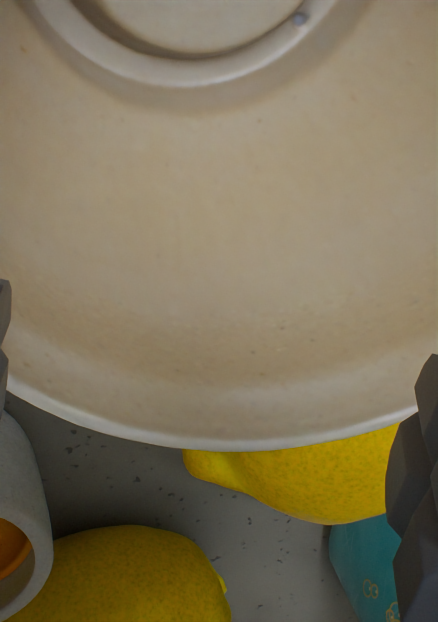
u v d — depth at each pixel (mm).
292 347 209
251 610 409
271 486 268
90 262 206
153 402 185
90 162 222
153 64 244
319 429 193
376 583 345
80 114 225
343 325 213
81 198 215
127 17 222
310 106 243
